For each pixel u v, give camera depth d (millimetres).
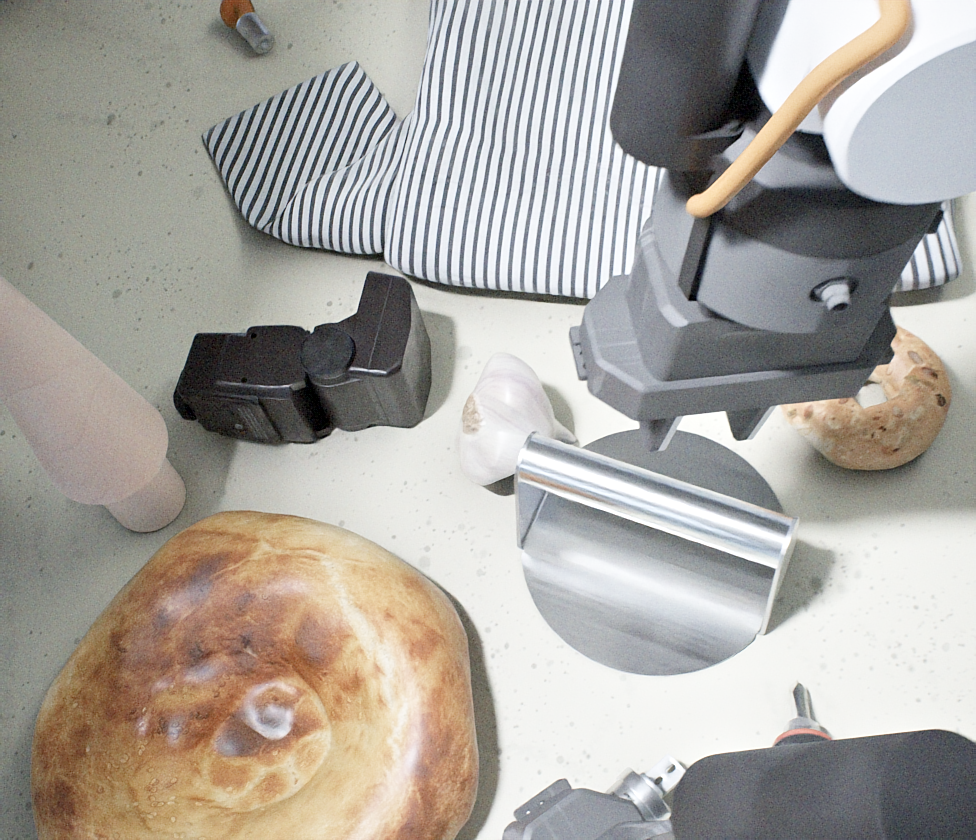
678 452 732
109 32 922
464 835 657
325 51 894
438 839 627
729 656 679
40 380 602
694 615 690
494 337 781
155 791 656
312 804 636
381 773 628
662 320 480
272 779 659
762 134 363
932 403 702
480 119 800
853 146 342
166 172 863
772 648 680
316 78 878
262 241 831
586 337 521
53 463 657
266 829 631
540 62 837
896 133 340
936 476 712
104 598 735
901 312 758
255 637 680
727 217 420
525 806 489
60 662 721
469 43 814
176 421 780
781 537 627
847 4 338
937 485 710
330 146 851
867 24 331
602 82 830
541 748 671
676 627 689
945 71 323
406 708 637
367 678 651
